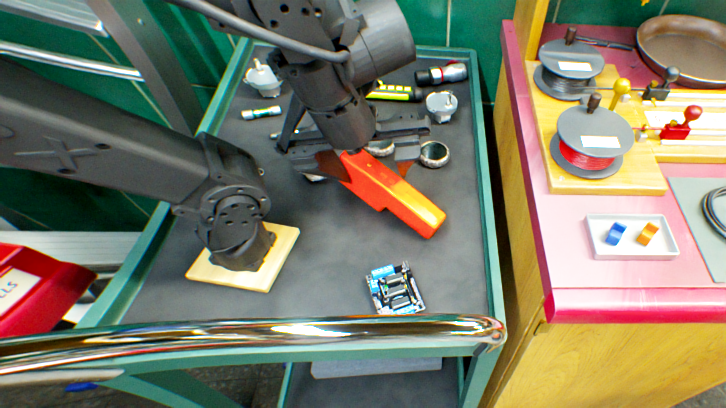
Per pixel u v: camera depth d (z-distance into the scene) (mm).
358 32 351
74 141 317
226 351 428
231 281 478
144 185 357
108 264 872
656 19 778
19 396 1132
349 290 497
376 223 558
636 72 719
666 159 583
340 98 381
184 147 373
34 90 315
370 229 552
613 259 479
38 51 711
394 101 713
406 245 543
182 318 459
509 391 810
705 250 500
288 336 312
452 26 786
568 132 515
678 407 1236
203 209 395
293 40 308
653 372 756
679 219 529
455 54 803
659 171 554
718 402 1259
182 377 533
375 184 520
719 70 736
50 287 461
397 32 360
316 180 587
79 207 1146
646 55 703
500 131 839
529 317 588
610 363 698
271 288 488
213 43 793
